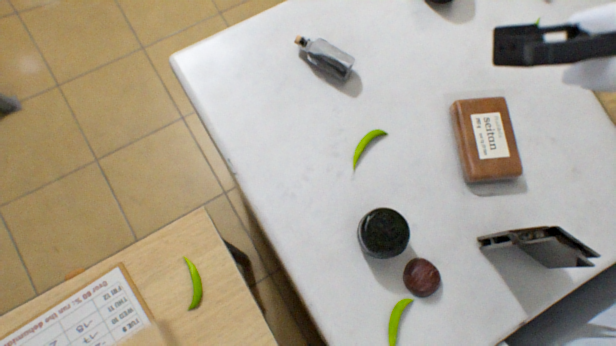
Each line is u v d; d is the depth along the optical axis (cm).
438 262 58.7
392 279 57.7
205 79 63.8
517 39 31.2
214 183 145.7
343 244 58.5
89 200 141.4
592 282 75.1
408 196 61.0
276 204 59.4
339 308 56.2
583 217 61.9
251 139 61.7
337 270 57.5
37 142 145.5
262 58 65.4
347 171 61.4
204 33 161.0
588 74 26.9
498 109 62.4
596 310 65.2
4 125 146.4
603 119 66.4
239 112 62.7
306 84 64.7
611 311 62.9
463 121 61.6
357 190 60.7
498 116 62.1
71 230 138.5
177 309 63.3
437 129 64.1
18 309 62.0
